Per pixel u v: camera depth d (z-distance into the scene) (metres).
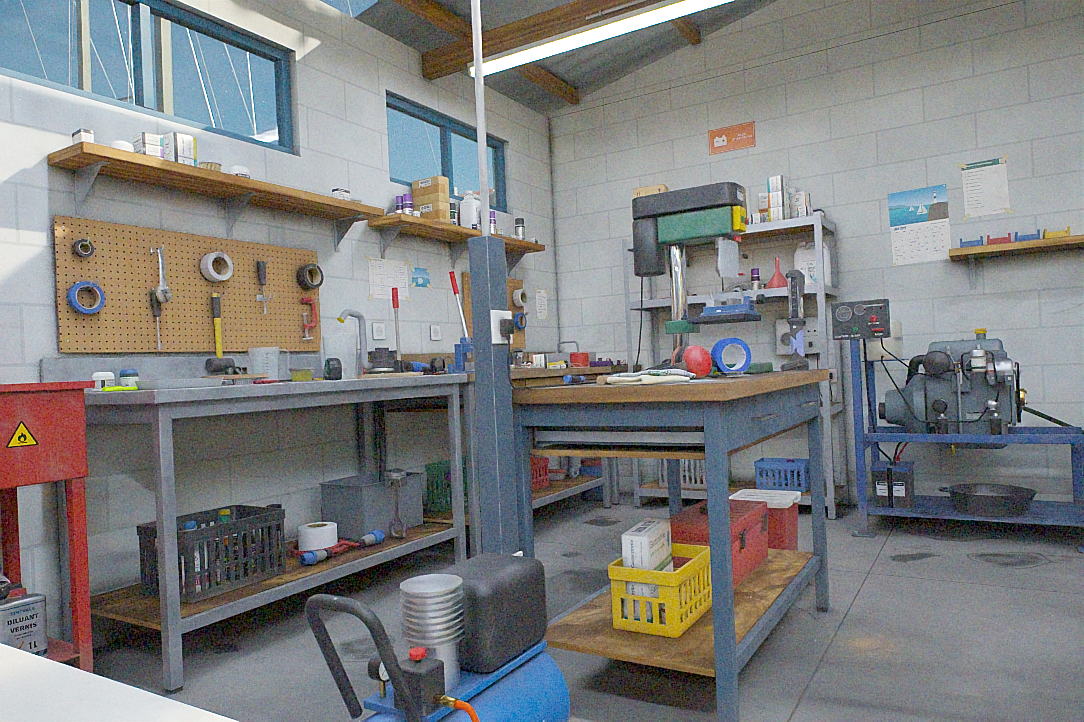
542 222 5.331
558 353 5.069
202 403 2.307
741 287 4.756
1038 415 3.833
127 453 2.716
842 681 2.060
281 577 2.667
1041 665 2.103
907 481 3.733
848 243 4.416
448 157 4.497
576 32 3.724
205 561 2.524
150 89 2.897
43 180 2.512
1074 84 3.832
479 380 1.867
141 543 2.535
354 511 3.213
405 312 4.041
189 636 2.675
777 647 2.322
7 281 2.407
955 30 4.105
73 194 2.593
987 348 3.578
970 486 3.764
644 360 5.117
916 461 4.252
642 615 1.948
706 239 2.567
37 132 2.502
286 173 3.389
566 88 5.179
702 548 2.153
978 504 3.486
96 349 2.616
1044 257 3.915
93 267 2.619
